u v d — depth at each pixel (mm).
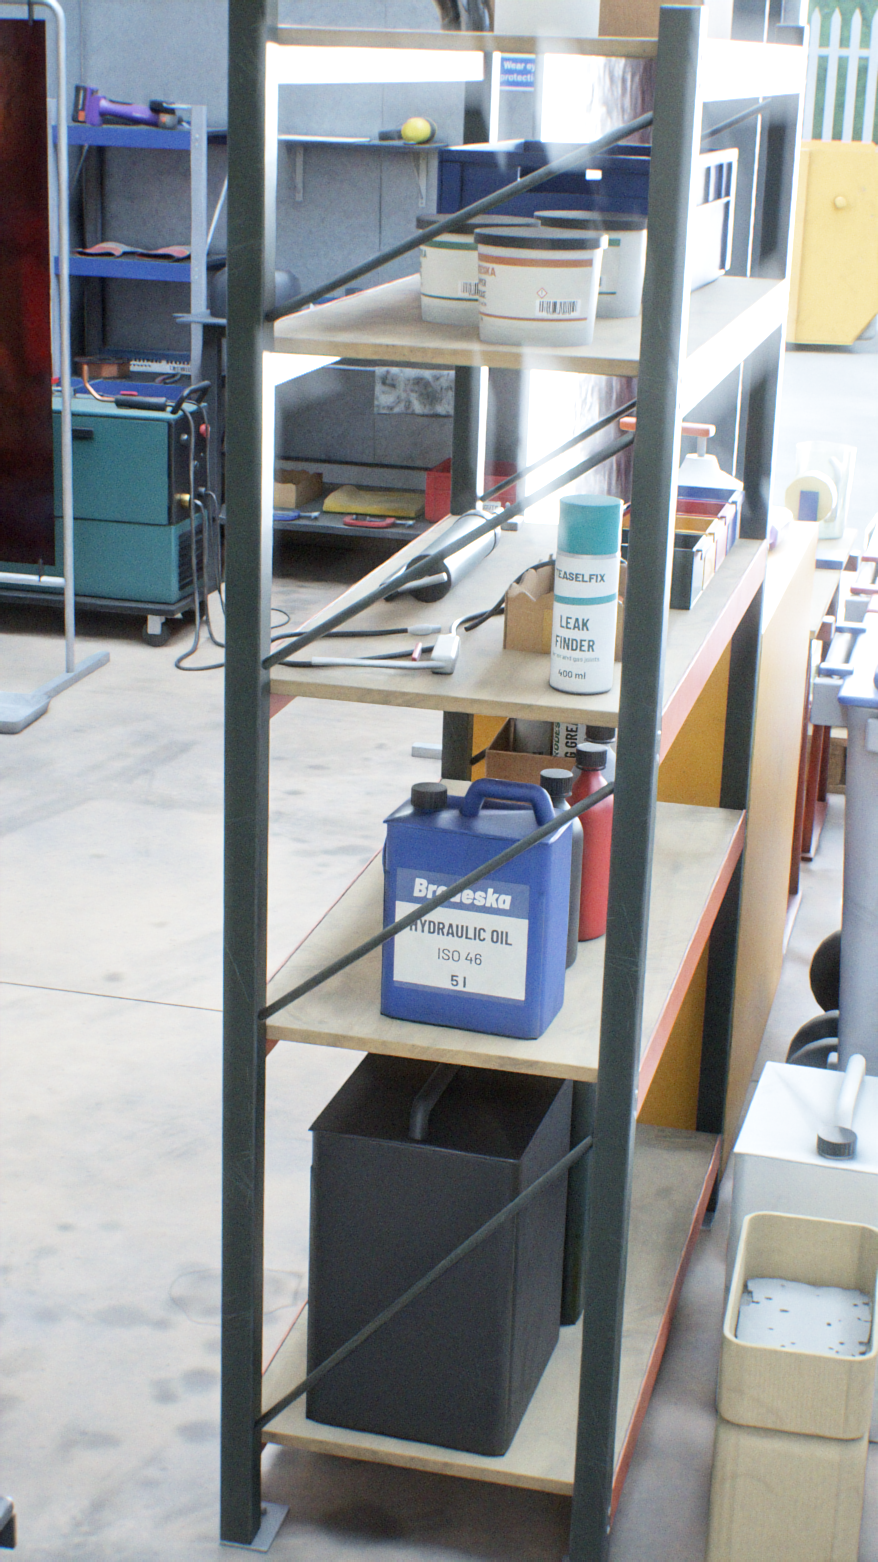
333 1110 2708
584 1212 2966
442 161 2807
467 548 2927
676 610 2848
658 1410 3080
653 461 2276
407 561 3066
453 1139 2647
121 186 8073
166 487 6718
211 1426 3009
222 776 5666
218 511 6938
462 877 2549
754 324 2845
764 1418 2582
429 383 7224
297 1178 3674
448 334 2436
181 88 7925
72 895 4848
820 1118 3056
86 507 6795
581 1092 2906
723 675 3465
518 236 2318
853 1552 2624
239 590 2419
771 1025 4320
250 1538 2761
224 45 7848
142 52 7921
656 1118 3698
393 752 5907
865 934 3252
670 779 3531
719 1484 2626
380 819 5392
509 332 2358
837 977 4290
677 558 2834
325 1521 2824
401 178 7833
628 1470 2947
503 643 2633
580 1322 3017
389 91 7760
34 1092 3940
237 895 2520
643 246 2641
